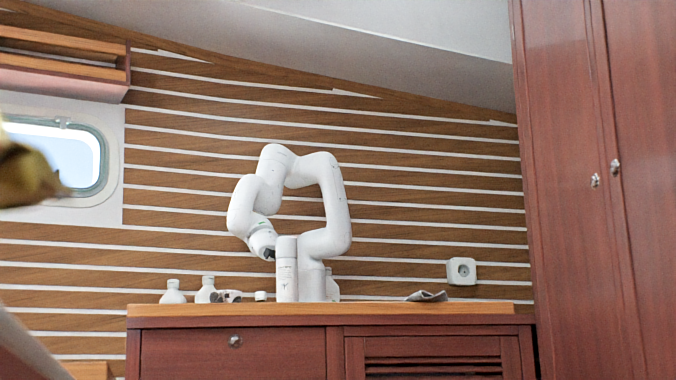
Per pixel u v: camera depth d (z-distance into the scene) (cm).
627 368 177.6
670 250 163.8
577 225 200.3
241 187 241.0
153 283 260.9
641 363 172.5
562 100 209.0
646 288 171.7
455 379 216.9
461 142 306.4
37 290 248.2
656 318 168.3
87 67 254.5
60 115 262.4
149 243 263.4
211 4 258.3
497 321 220.6
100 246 258.1
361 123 296.9
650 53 171.7
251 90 288.0
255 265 273.6
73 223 256.7
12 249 248.3
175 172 272.0
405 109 303.2
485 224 301.1
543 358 216.7
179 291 263.7
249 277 272.1
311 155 252.7
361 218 288.1
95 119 266.2
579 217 199.4
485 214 302.1
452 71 287.0
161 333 209.1
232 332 211.6
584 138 197.6
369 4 265.6
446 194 299.6
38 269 249.6
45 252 251.4
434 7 270.2
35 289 248.4
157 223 265.8
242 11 260.6
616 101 184.0
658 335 167.7
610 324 184.2
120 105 270.9
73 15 271.1
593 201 193.0
